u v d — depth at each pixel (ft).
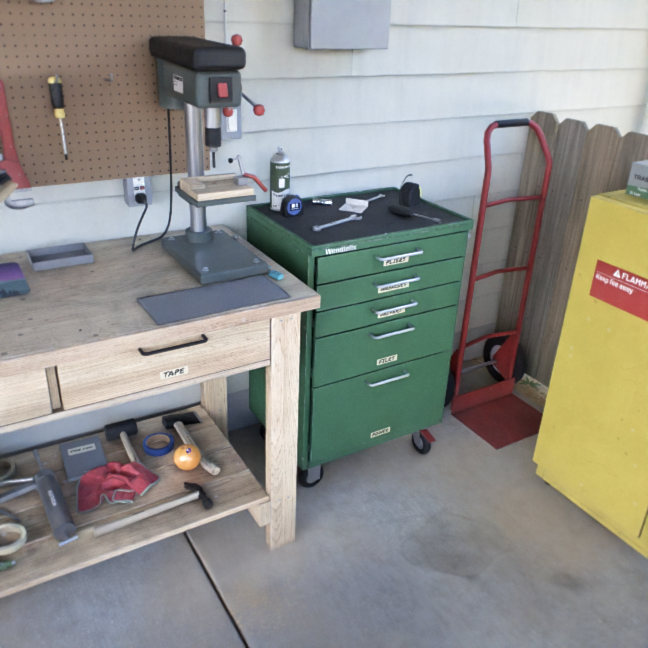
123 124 6.303
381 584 6.666
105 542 6.027
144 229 7.024
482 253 9.878
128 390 5.330
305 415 7.173
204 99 5.392
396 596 6.541
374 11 6.969
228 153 7.182
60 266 6.045
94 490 6.620
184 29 6.242
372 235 6.695
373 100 7.850
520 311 9.343
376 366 7.360
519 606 6.493
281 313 5.597
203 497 6.504
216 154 7.116
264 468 8.202
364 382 7.364
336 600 6.469
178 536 7.135
